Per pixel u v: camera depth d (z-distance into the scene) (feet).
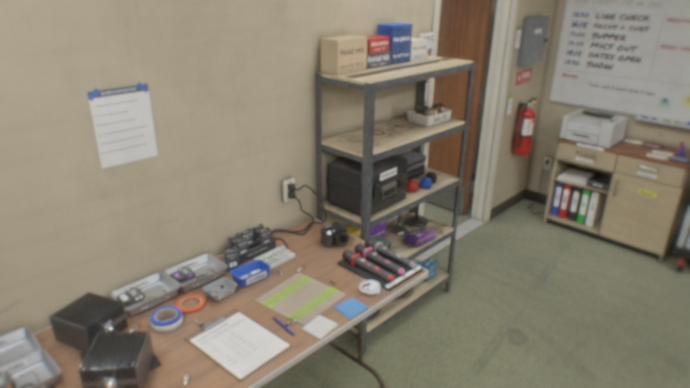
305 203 8.760
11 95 5.171
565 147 13.141
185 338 5.913
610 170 12.520
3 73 5.068
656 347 9.490
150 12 5.941
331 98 8.493
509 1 11.988
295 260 7.573
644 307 10.639
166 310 6.271
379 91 9.338
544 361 9.120
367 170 7.829
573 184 13.339
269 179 8.010
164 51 6.195
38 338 5.911
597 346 9.502
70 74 5.512
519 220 14.393
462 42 13.134
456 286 11.303
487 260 12.349
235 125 7.254
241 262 7.459
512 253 12.672
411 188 9.345
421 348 9.411
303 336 5.982
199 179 7.075
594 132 12.529
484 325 10.047
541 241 13.260
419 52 9.196
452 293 11.052
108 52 5.730
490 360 9.132
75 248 6.092
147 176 6.499
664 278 11.673
